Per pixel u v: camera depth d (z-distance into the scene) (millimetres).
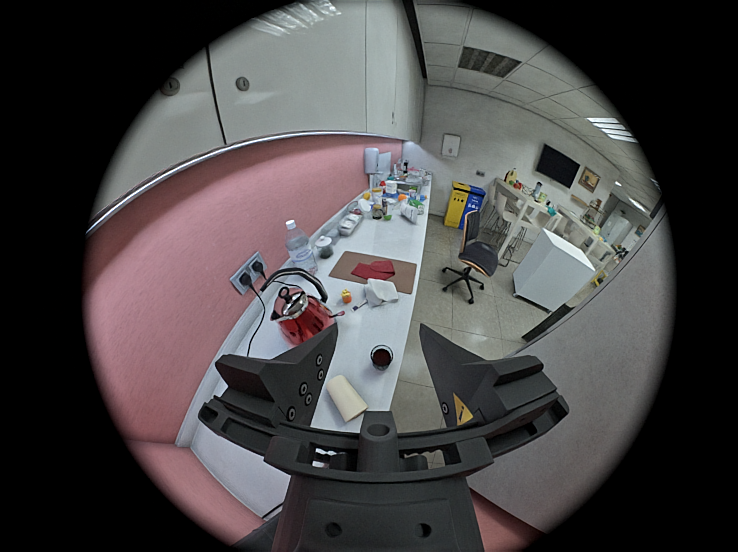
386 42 227
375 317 588
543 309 1590
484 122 1535
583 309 314
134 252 114
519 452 335
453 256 2241
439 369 86
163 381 180
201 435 231
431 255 2238
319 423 352
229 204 352
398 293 662
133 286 120
